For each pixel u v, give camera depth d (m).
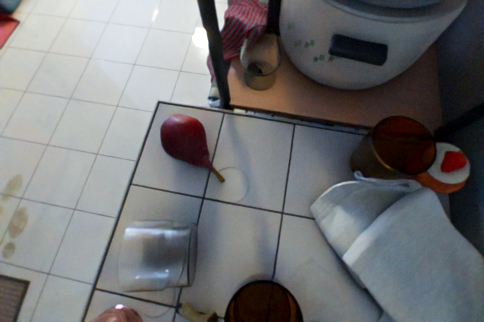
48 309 1.034
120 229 0.353
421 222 0.320
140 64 1.456
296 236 0.345
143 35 1.531
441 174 0.307
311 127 0.402
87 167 1.245
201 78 1.414
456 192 0.374
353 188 0.345
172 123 0.338
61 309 1.033
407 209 0.311
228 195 0.367
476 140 0.353
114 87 1.405
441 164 0.311
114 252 0.342
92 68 1.453
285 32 0.382
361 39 0.294
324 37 0.317
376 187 0.333
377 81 0.373
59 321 1.018
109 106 1.363
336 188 0.347
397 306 0.300
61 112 1.356
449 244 0.326
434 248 0.325
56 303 1.041
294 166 0.380
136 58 1.472
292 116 0.419
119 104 1.366
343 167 0.378
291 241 0.343
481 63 0.366
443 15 0.270
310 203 0.360
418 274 0.310
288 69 0.441
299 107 0.414
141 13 1.595
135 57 1.475
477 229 0.327
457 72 0.415
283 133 0.399
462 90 0.397
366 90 0.423
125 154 1.265
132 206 0.363
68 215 1.166
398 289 0.304
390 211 0.319
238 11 0.470
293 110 0.412
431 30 0.285
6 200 1.195
